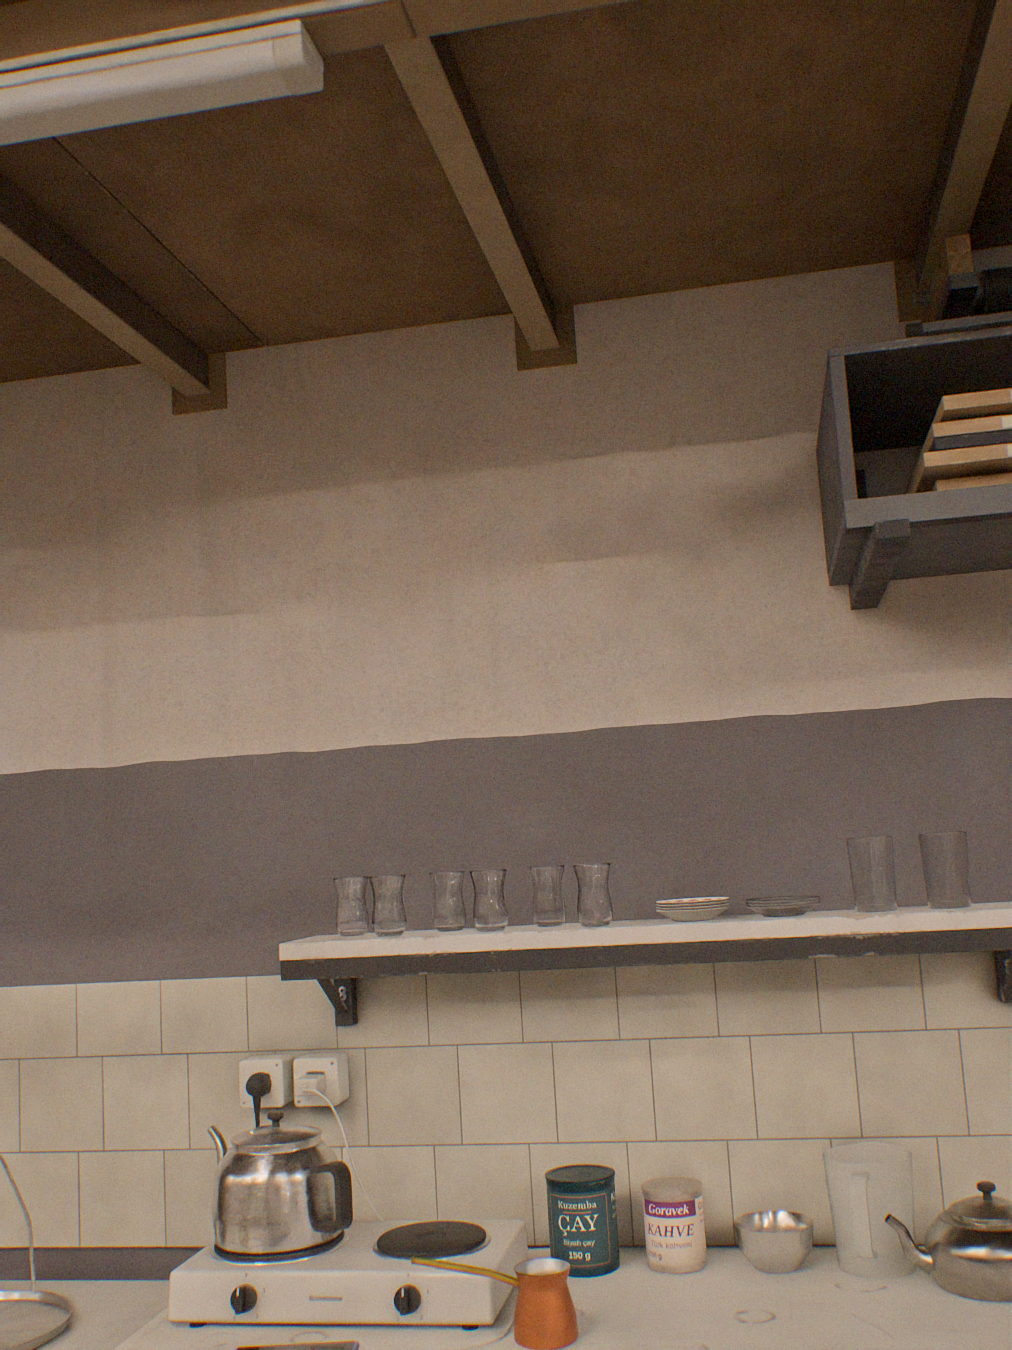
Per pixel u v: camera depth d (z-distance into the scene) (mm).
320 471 2208
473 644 2120
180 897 2165
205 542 2233
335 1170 1751
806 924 1804
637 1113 1974
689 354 2109
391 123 1592
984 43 1386
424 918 2082
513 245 1776
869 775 1976
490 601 2124
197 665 2209
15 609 2288
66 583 2275
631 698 2060
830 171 1769
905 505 1562
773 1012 1954
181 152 1629
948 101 1616
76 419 2310
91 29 1310
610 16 1412
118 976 2169
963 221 1783
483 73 1502
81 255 1846
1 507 2318
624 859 2032
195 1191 2092
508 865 2066
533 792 2072
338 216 1813
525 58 1478
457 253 1945
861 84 1568
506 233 1740
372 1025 2069
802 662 2016
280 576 2199
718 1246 1937
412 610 2147
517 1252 1808
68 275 1805
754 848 1996
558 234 1904
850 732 1989
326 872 2122
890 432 1941
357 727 2141
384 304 2107
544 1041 2014
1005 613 1966
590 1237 1833
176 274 1959
